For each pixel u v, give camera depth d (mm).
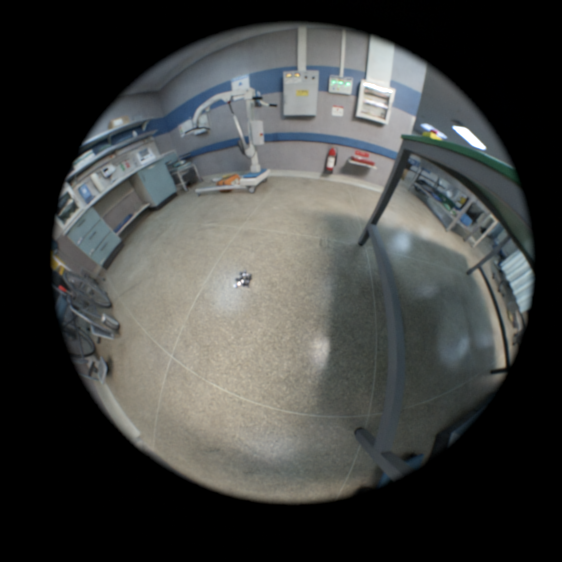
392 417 168
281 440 245
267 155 1724
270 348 522
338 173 1758
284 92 807
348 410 329
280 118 1193
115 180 584
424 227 1193
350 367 458
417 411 224
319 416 324
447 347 396
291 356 502
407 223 1196
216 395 358
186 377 381
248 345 525
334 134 1269
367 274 767
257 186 1658
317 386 415
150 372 329
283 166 1856
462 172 113
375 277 752
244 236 978
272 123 1267
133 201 1162
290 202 1319
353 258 847
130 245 998
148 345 424
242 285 696
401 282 723
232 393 378
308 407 355
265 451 198
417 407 240
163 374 352
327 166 1636
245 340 538
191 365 426
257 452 189
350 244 931
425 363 387
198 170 2022
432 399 232
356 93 683
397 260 841
